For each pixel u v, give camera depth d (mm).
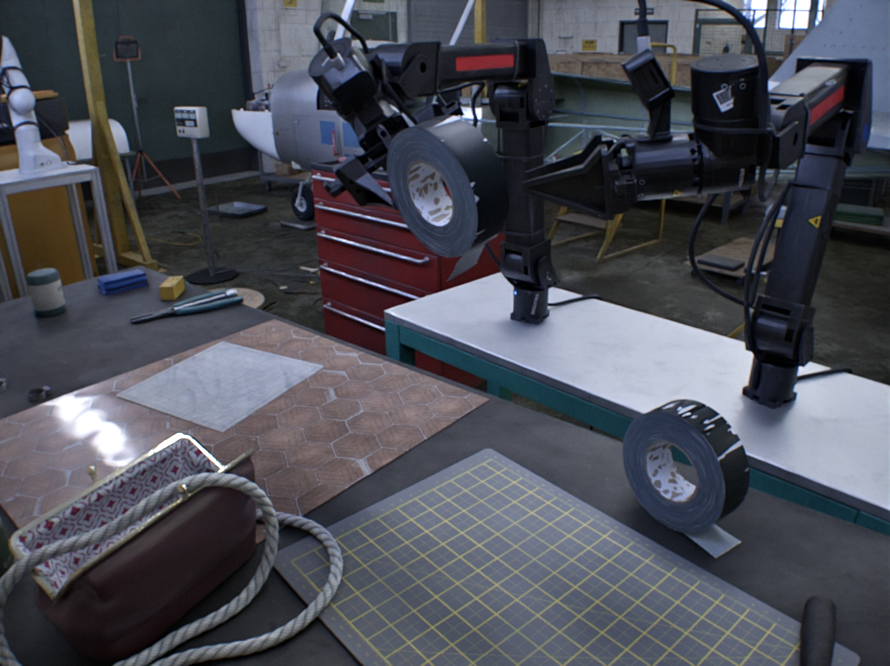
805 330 789
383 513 693
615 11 11218
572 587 590
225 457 795
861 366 2993
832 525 659
